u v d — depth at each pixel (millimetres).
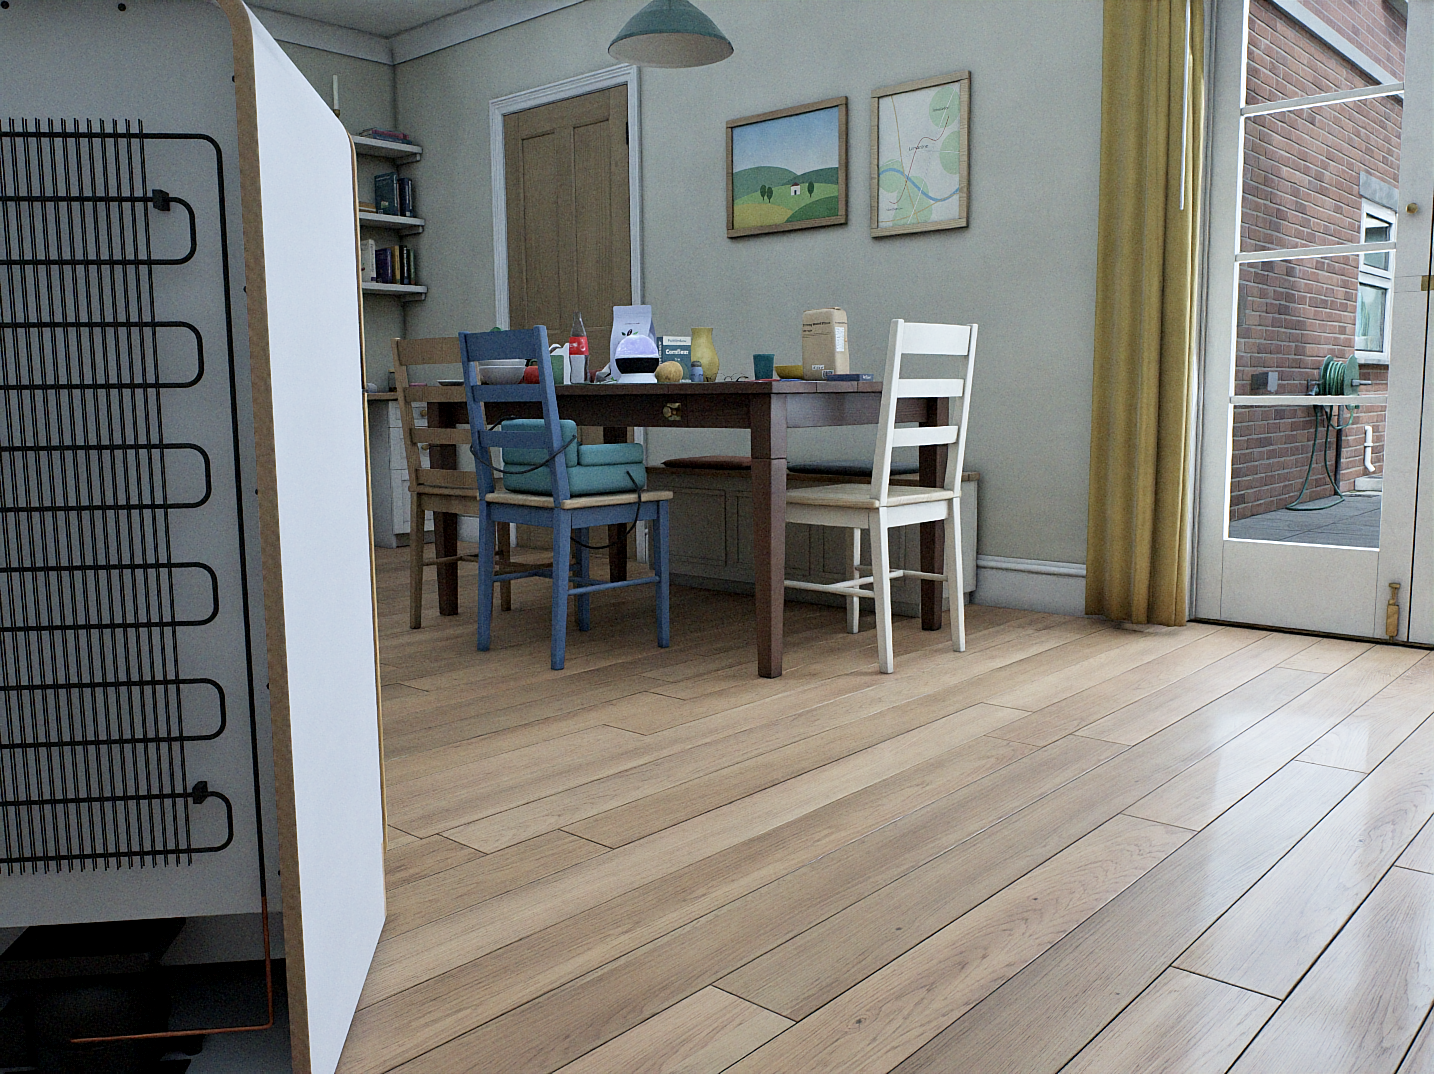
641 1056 1309
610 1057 1308
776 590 3005
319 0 5278
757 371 3844
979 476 3973
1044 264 3778
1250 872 1784
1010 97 3798
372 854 1563
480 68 5532
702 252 4732
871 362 4251
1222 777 2221
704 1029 1363
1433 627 3285
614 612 3972
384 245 6018
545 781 2245
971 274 3953
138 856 1162
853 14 4157
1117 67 3476
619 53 3662
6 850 1125
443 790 2201
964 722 2614
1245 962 1505
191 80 1085
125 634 1136
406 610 4049
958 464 3258
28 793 1142
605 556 5333
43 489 1110
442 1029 1369
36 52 1065
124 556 1127
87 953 1218
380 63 5925
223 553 1138
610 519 3234
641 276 4954
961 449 3255
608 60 4974
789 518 3240
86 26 1068
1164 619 3495
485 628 3386
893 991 1445
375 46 5861
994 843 1913
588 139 5115
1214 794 2128
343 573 1414
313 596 1242
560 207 5260
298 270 1211
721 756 2387
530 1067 1290
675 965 1517
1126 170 3444
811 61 4294
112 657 1137
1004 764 2314
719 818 2041
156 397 1094
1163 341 3428
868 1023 1373
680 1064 1292
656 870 1822
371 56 5871
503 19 5367
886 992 1443
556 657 3142
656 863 1849
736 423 3059
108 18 1069
